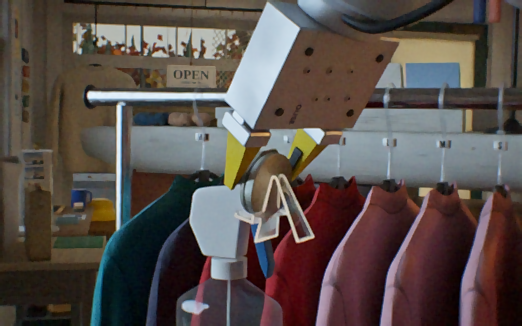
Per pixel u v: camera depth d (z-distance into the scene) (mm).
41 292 2369
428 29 5259
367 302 813
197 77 4455
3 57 3654
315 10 459
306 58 460
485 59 5359
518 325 1023
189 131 1688
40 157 2918
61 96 4581
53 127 4538
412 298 747
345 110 522
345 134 1505
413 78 1545
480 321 714
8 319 3721
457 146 1409
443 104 919
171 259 848
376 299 855
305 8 466
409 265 749
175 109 1858
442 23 5230
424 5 421
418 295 763
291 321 819
